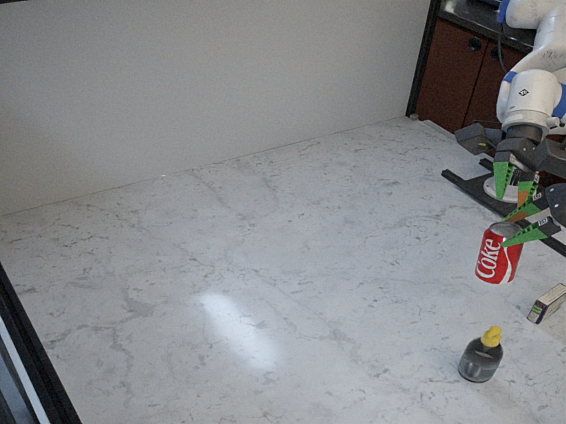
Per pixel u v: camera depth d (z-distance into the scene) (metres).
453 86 2.860
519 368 1.289
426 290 1.457
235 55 1.626
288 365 1.278
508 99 1.185
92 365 1.263
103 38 1.430
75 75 1.459
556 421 1.194
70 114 1.520
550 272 1.518
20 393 2.101
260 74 1.704
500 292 1.460
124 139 1.641
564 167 0.961
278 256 1.534
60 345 1.300
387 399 1.221
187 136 1.730
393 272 1.502
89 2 1.361
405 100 2.046
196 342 1.317
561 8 1.278
